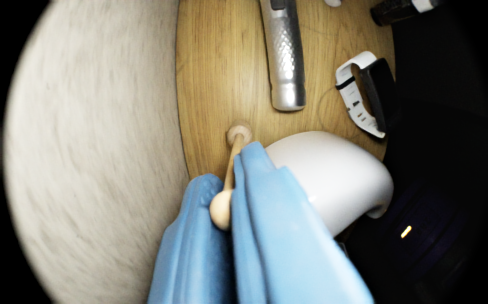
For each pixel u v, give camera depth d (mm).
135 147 71
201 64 115
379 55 107
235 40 108
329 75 121
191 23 98
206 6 92
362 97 120
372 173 68
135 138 71
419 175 613
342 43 107
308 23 101
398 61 598
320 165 78
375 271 595
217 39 107
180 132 139
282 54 89
